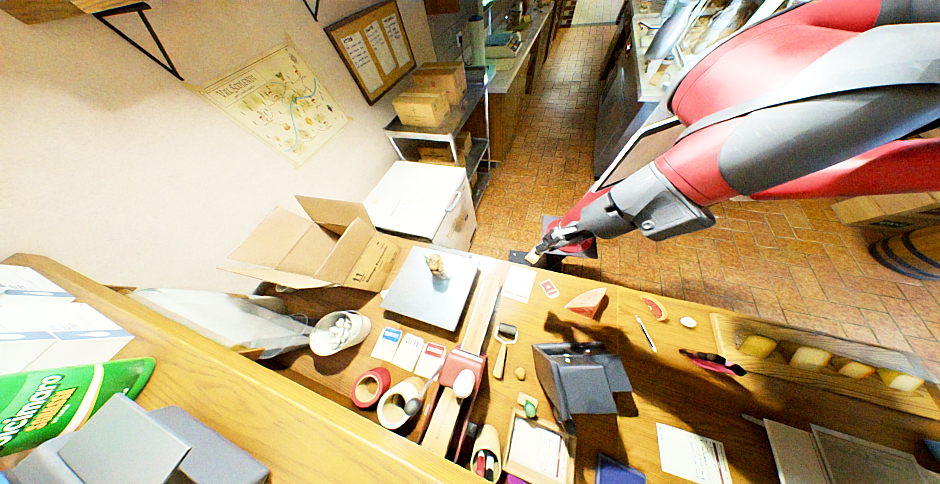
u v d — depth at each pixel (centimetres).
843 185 28.6
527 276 69.3
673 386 50.2
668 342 55.1
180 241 55.5
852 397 44.8
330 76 80.1
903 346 112.5
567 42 410.6
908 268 126.5
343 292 73.9
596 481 42.8
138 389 21.6
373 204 102.1
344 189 99.8
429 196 100.7
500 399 52.6
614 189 23.6
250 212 68.0
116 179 44.7
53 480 13.0
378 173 118.4
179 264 56.4
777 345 50.8
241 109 59.6
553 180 209.9
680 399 48.8
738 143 14.3
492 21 212.4
